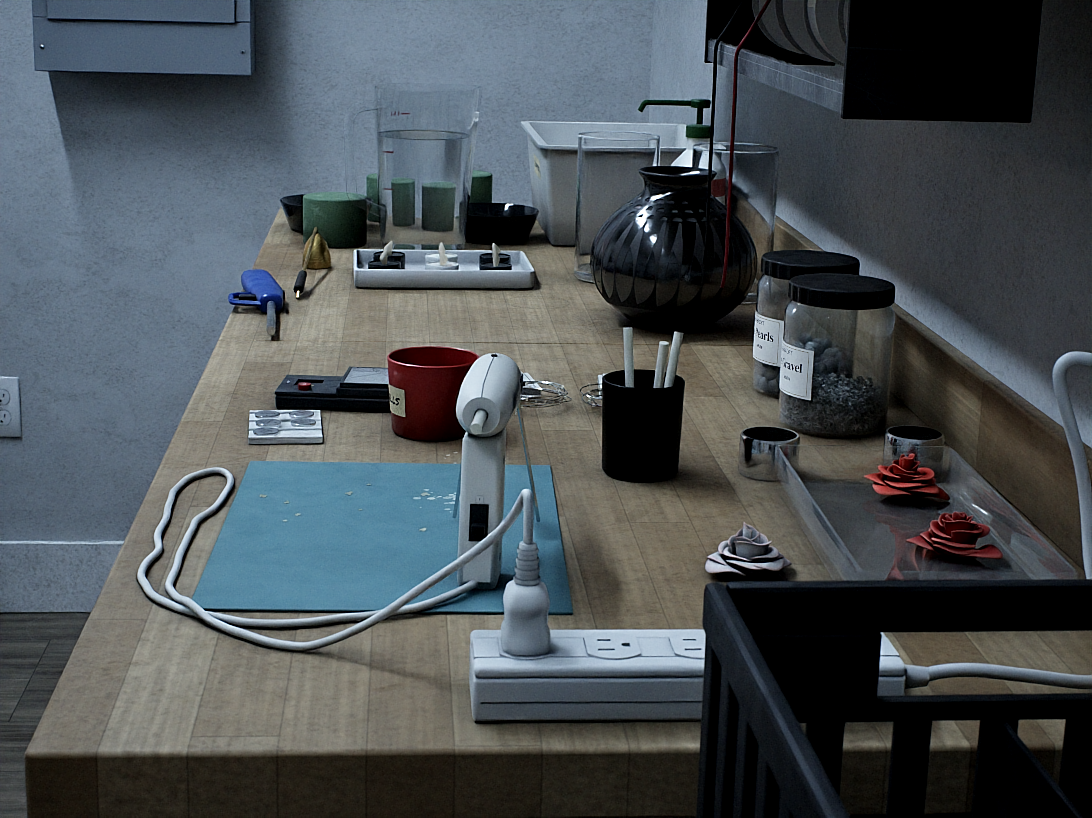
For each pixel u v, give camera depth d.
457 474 1.291
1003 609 0.752
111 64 3.066
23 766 2.774
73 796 0.846
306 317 1.819
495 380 1.062
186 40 3.065
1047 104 1.243
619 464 1.290
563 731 0.879
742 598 0.739
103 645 0.969
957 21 1.083
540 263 2.165
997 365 1.343
